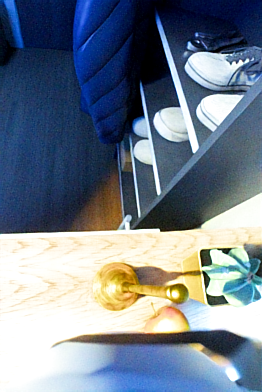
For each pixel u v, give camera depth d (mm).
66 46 1657
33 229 1080
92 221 1165
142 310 293
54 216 1131
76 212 1166
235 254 254
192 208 640
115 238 327
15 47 1593
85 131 1400
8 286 269
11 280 273
